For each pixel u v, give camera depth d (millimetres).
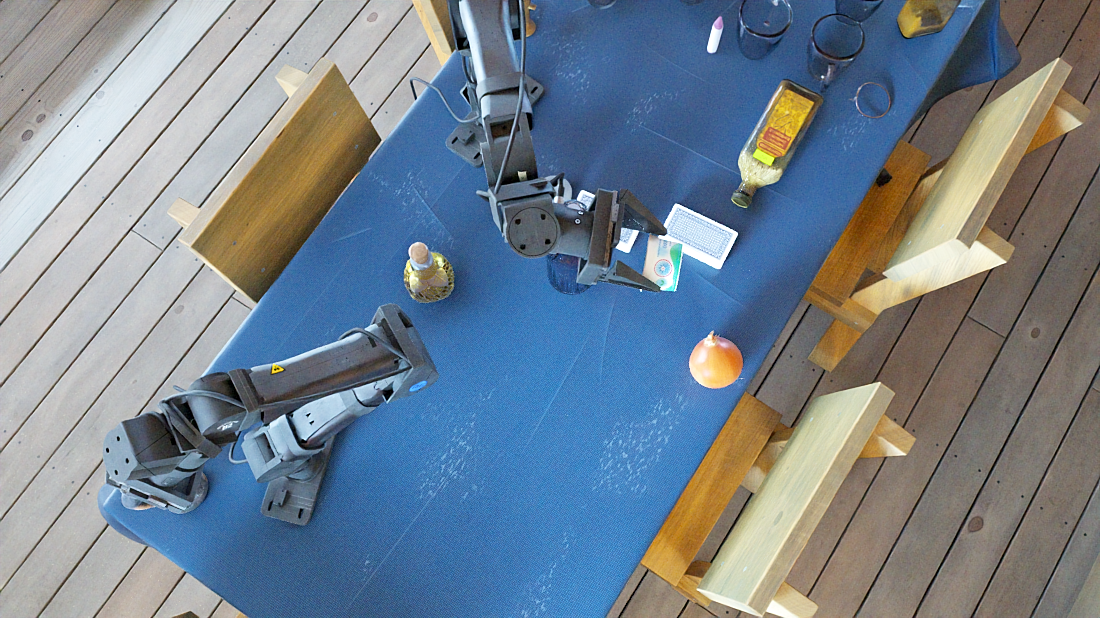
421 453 1435
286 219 1591
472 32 1118
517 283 1510
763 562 1308
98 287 2341
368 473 1428
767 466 1886
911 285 1668
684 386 1457
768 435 1747
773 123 1518
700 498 1716
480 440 1439
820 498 1309
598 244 1098
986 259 1463
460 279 1513
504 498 1414
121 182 2433
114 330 2308
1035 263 2320
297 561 1392
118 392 2264
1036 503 2155
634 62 1620
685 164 1564
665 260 1159
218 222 1455
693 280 1506
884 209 1871
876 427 1359
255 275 1589
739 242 1523
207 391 1044
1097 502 2153
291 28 2543
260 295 1625
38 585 2138
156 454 1039
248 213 1504
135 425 1040
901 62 1611
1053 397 2224
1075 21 2512
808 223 1529
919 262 1527
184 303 2325
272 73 2504
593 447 1433
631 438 1436
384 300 1505
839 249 1848
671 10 1648
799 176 1555
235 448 1441
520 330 1488
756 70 1612
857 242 1852
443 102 1602
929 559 2124
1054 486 2165
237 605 1373
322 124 1557
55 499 2193
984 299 2296
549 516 1405
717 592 1391
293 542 1400
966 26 1629
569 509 1408
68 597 2130
